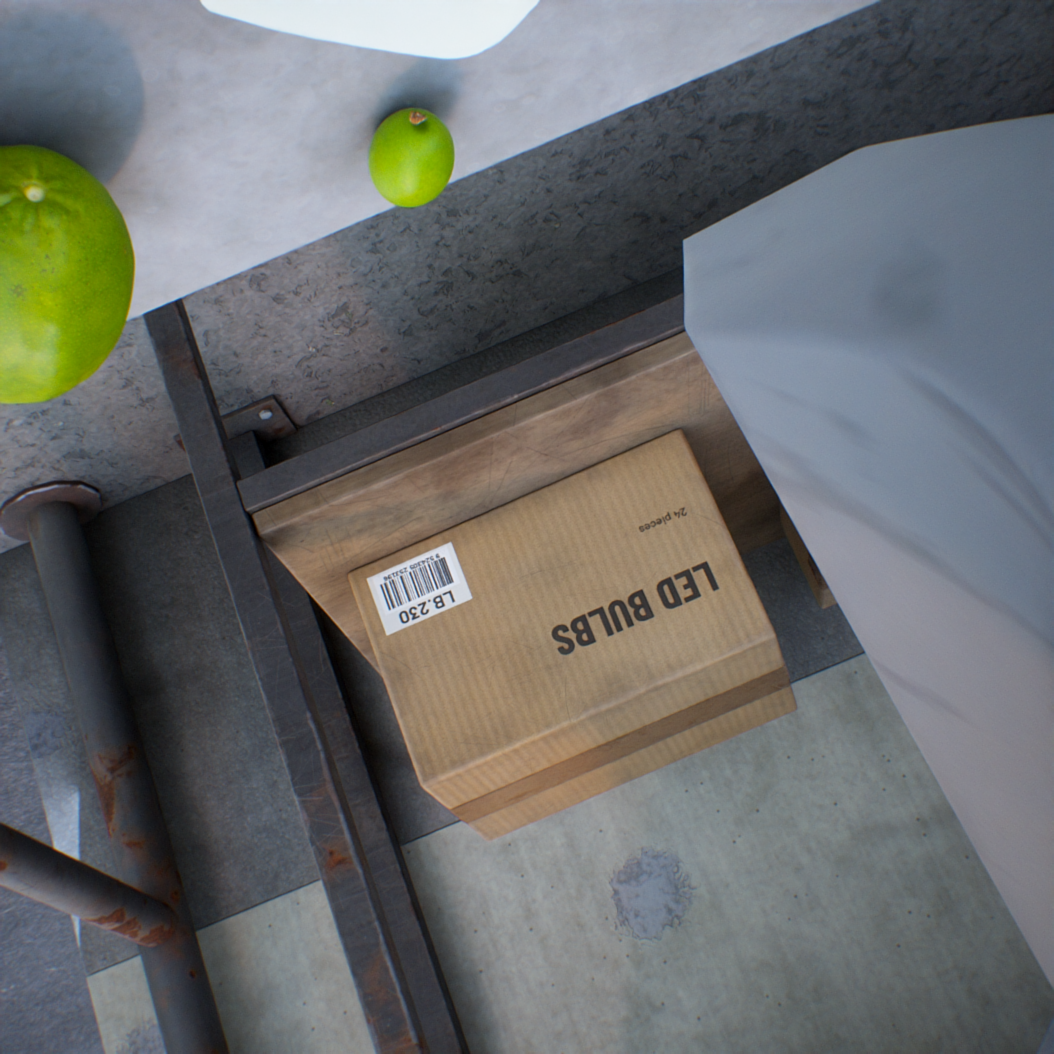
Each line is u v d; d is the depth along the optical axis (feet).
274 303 4.995
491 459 3.960
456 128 1.627
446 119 1.611
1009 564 0.202
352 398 5.580
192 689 5.339
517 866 4.958
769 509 4.769
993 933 4.664
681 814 4.931
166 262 1.647
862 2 1.678
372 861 4.902
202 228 1.622
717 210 5.387
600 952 4.828
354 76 1.519
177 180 1.554
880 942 4.707
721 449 4.338
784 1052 4.646
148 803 5.043
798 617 5.085
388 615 4.126
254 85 1.485
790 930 4.760
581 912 4.878
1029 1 5.022
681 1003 4.739
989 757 0.264
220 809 5.179
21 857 4.002
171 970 4.811
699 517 4.053
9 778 7.185
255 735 5.247
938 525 0.219
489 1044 4.789
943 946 4.674
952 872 4.741
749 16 1.637
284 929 5.010
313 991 4.929
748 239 0.296
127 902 4.559
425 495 3.998
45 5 1.331
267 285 4.910
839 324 0.214
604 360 3.878
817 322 0.220
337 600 4.309
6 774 7.141
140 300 1.682
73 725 5.365
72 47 1.377
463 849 5.004
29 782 7.290
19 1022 10.181
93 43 1.381
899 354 0.194
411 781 5.107
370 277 5.050
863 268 0.233
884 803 4.842
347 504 3.904
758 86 4.917
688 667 3.929
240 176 1.579
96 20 1.362
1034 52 5.253
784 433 0.249
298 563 4.066
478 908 4.933
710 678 4.013
